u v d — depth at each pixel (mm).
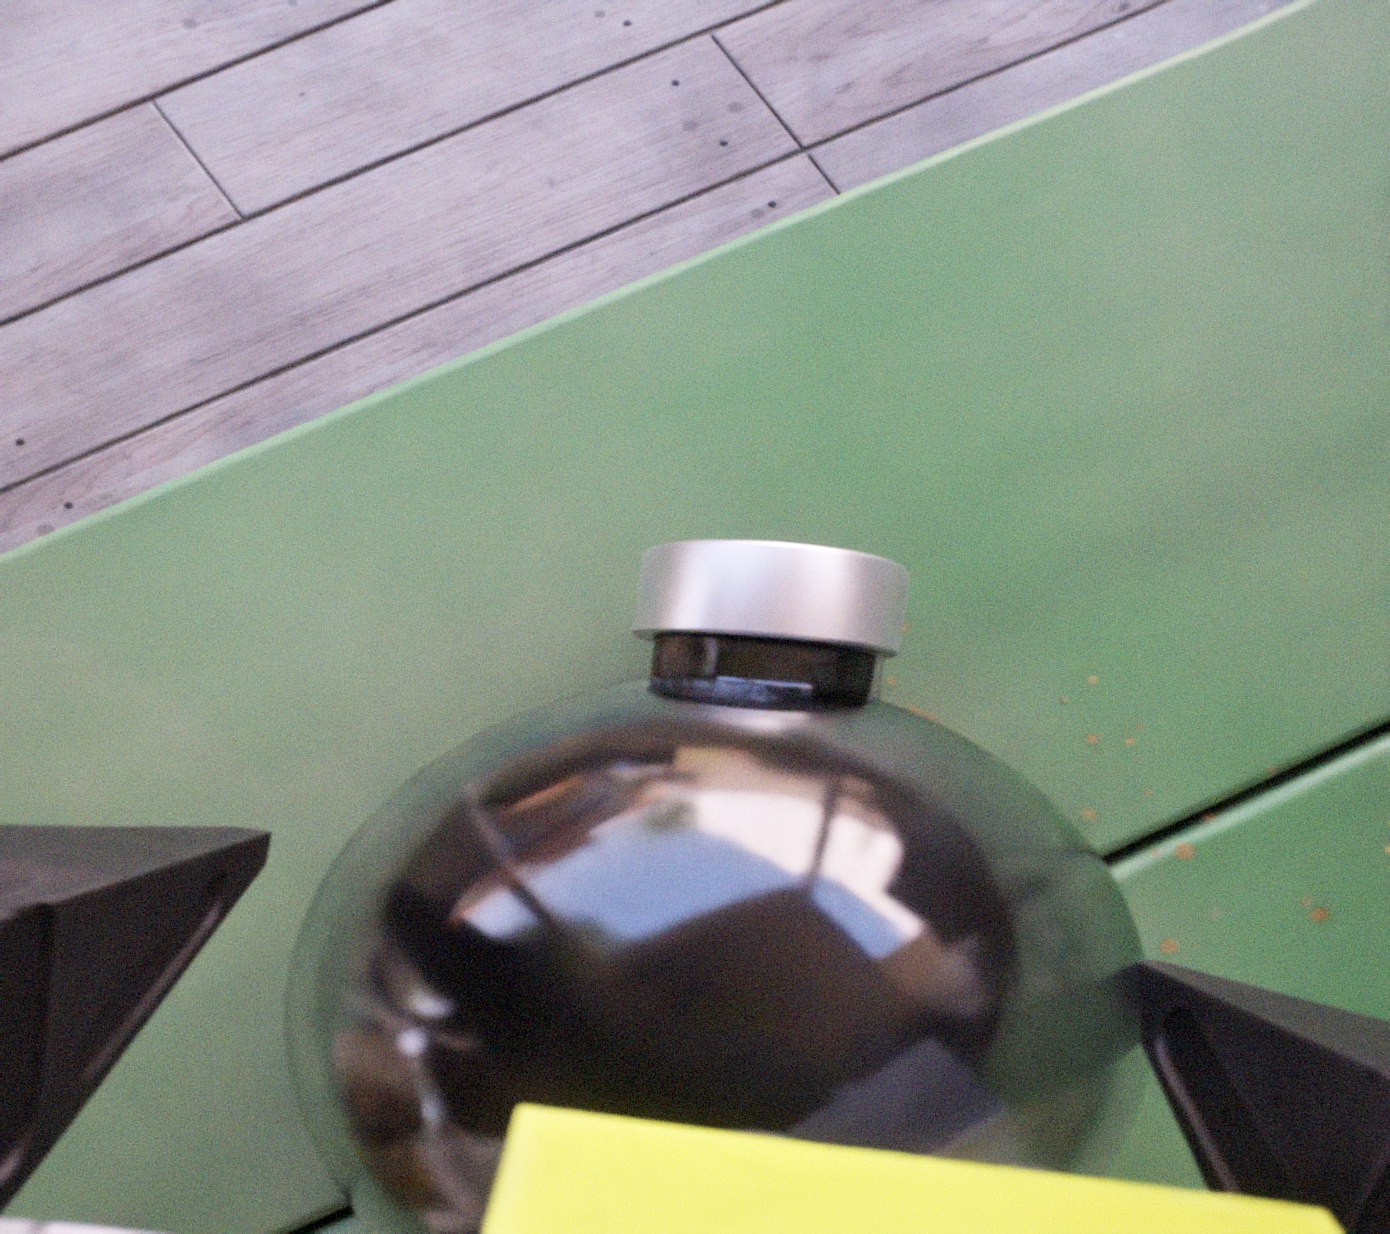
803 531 186
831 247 187
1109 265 189
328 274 921
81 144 913
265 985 180
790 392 186
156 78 917
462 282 926
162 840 110
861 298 187
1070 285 188
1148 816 188
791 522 185
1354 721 190
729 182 944
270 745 181
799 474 186
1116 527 188
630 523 184
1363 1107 88
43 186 911
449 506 183
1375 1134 86
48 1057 83
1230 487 189
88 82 914
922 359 187
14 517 906
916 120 947
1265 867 188
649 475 184
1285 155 191
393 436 183
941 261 187
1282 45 191
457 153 928
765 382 186
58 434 908
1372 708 190
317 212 921
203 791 180
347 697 182
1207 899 188
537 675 183
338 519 182
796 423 186
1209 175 190
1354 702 190
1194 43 960
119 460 910
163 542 181
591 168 933
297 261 920
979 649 187
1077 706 187
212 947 180
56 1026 83
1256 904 188
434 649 182
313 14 924
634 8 937
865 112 945
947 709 186
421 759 182
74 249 911
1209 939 188
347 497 182
